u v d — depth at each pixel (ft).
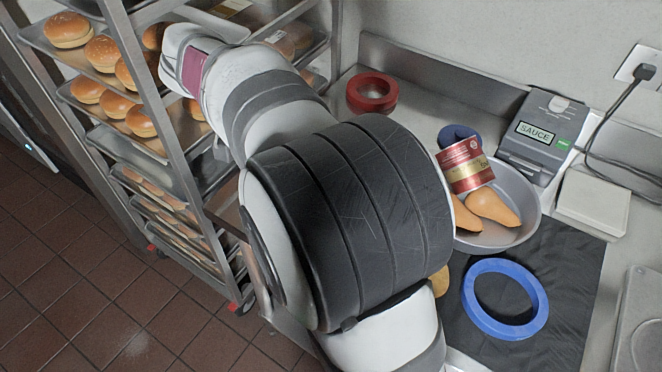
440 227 0.420
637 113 2.845
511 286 2.383
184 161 2.730
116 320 5.155
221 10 3.940
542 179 2.802
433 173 0.416
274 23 3.017
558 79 3.005
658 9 2.395
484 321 2.158
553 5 2.699
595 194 2.771
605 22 2.593
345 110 3.443
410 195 0.408
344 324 0.416
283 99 0.532
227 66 0.600
